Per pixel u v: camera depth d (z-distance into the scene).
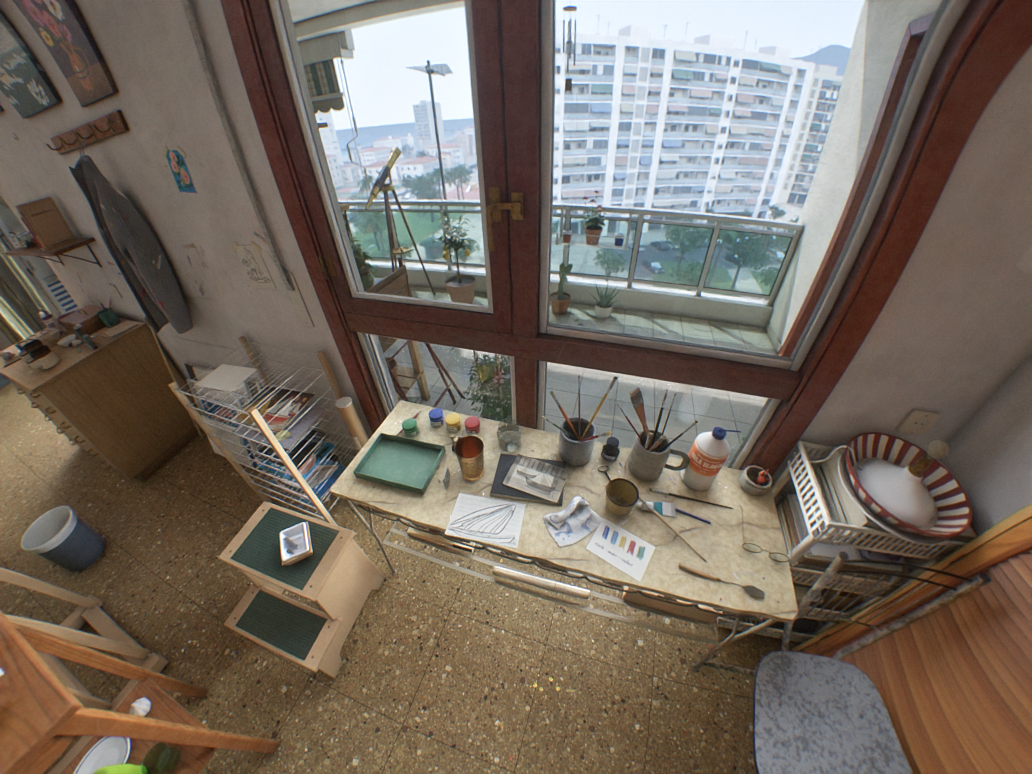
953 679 0.540
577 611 1.302
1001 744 0.463
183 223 1.180
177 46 0.767
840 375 0.761
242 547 1.092
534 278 0.889
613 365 0.972
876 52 1.505
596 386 2.372
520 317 0.975
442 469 1.078
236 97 0.820
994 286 0.536
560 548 0.866
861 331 0.686
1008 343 0.578
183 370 1.967
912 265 0.585
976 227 0.500
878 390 0.757
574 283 3.244
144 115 0.934
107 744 0.714
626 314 3.145
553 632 1.248
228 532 1.593
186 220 1.165
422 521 0.940
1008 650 0.472
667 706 1.031
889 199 0.545
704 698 1.035
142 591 1.337
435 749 0.973
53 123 1.074
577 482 1.020
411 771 0.924
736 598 0.737
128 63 0.833
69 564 1.334
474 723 1.031
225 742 0.762
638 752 0.938
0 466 1.888
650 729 0.985
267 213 1.030
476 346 1.091
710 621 1.022
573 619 1.280
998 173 0.445
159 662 1.080
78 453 1.997
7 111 1.113
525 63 0.614
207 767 0.886
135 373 1.727
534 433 1.181
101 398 1.577
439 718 1.043
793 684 0.725
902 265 0.583
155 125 0.946
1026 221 0.463
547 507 0.960
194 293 1.429
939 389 0.695
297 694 1.086
